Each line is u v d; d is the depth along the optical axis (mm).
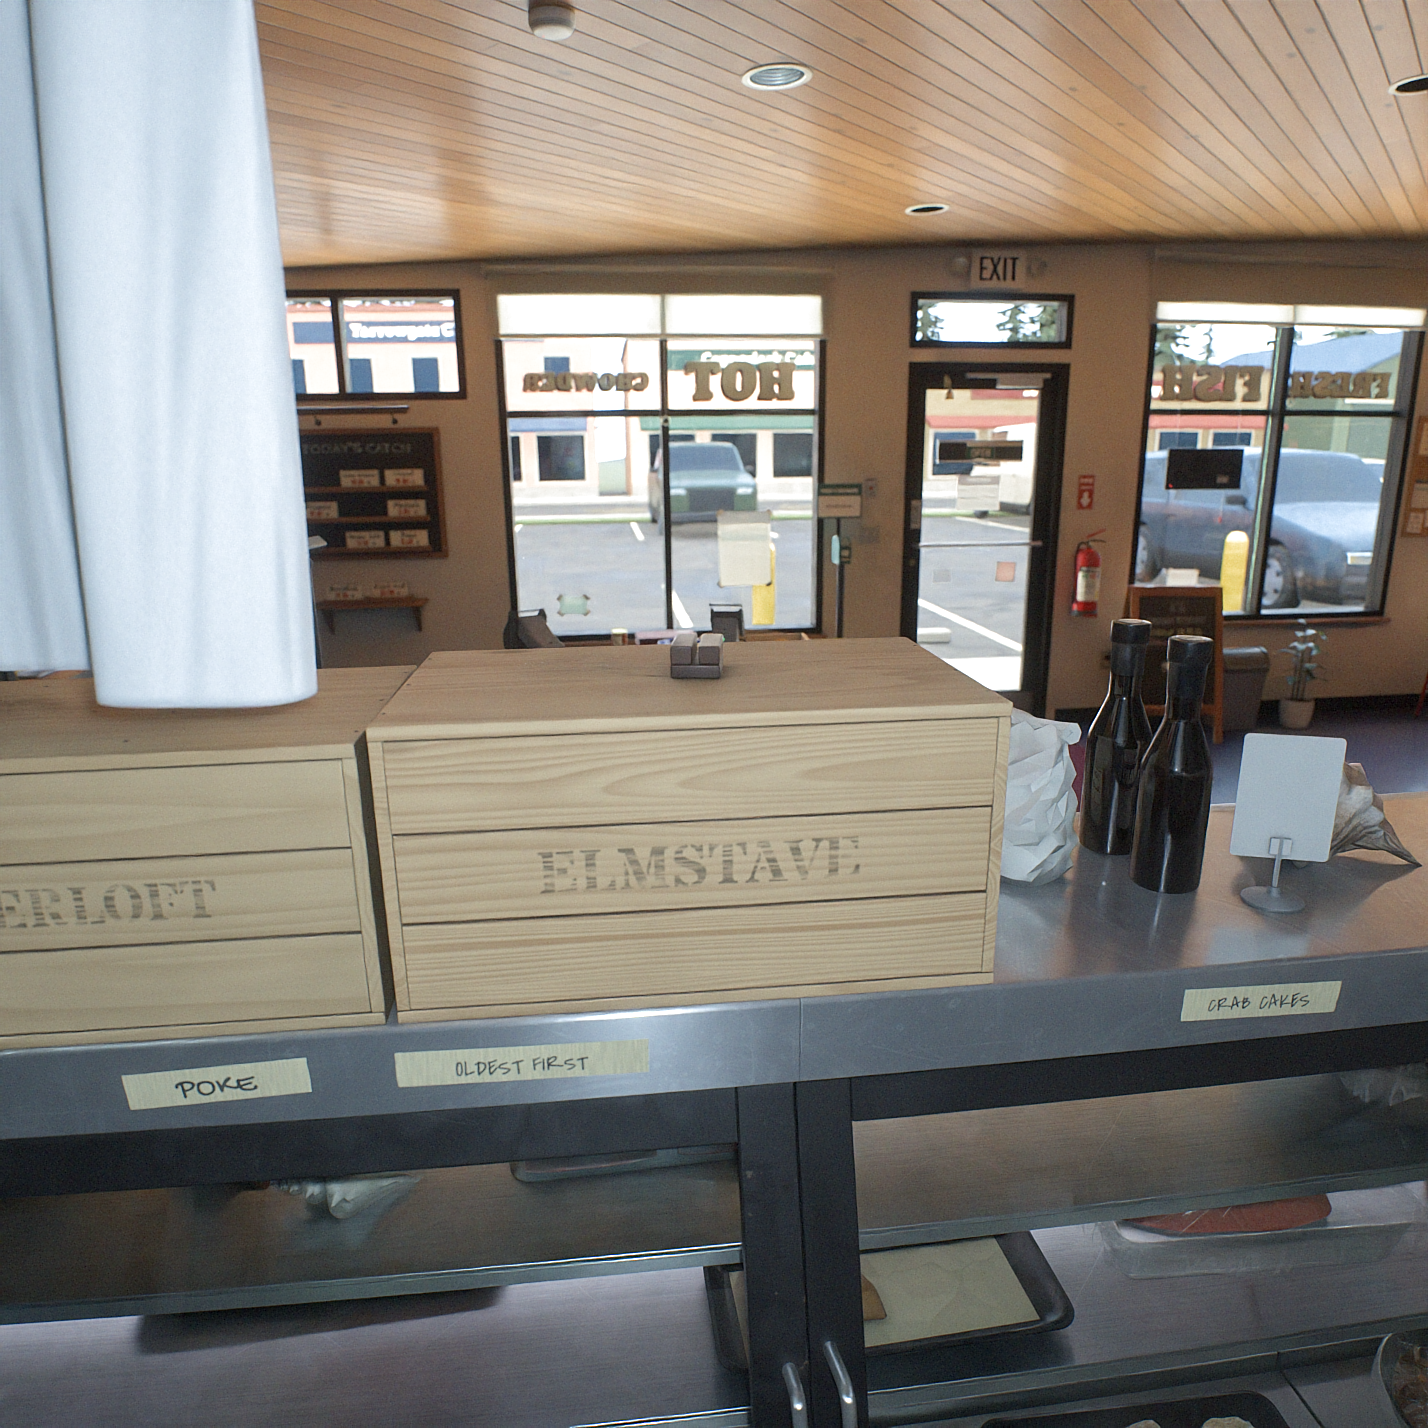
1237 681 5870
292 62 2429
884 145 3423
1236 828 804
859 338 5413
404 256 4846
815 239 4982
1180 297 5547
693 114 3007
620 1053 668
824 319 5353
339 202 3773
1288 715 5977
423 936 638
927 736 640
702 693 673
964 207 4419
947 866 667
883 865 661
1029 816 821
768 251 5236
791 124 3149
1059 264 5435
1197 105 3103
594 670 749
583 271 5108
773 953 668
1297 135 3460
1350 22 2464
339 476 5260
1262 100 3069
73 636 584
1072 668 6064
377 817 614
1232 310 5601
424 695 677
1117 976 702
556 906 643
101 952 614
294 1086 646
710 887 651
